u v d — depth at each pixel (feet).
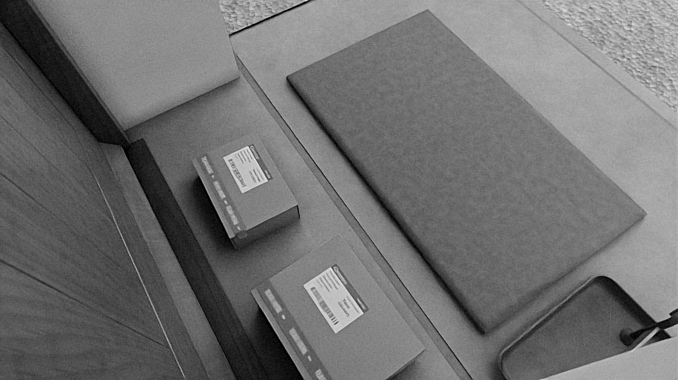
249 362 2.808
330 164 3.506
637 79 4.145
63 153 2.175
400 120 3.640
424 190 3.335
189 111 3.765
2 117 1.622
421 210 3.257
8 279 1.049
